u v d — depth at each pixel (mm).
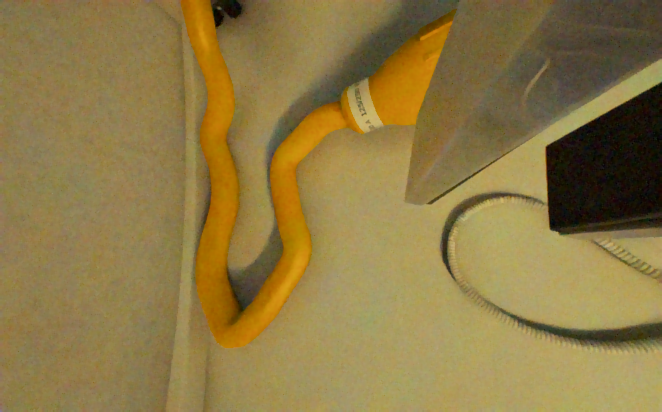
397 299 202
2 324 185
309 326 219
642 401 154
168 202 289
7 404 181
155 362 244
